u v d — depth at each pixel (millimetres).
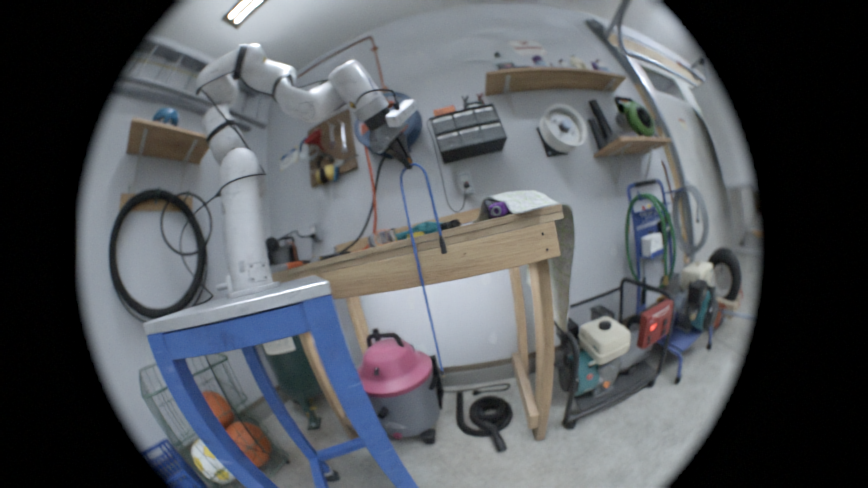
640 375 421
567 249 480
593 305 861
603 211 821
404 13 927
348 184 1152
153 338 81
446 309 1062
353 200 1149
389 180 1091
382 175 1099
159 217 462
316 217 1220
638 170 717
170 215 539
